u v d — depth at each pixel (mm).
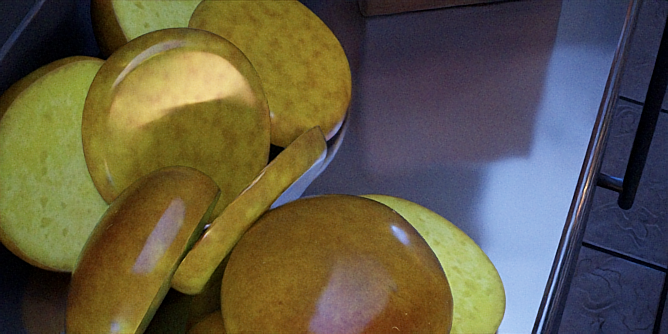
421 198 615
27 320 568
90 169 564
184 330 565
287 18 649
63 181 558
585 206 615
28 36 568
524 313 572
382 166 628
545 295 576
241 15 633
